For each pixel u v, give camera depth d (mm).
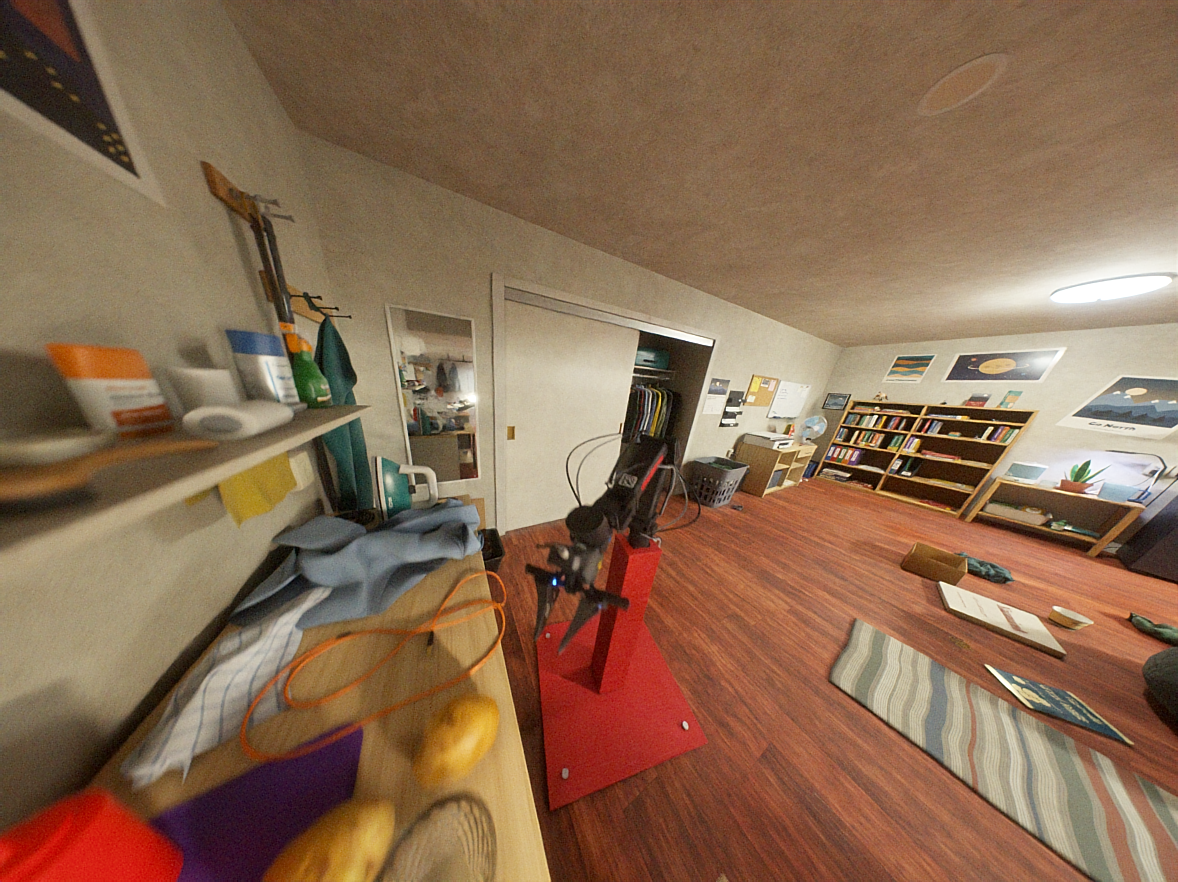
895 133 695
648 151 796
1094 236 1031
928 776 734
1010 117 639
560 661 964
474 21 533
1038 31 494
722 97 638
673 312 1786
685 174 870
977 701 928
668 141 760
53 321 264
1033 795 707
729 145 759
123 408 258
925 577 1604
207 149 469
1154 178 772
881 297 1742
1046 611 1390
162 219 380
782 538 1943
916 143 717
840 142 728
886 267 1364
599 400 1769
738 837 610
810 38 524
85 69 306
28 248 252
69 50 293
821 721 843
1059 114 626
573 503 2003
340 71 638
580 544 390
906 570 1660
